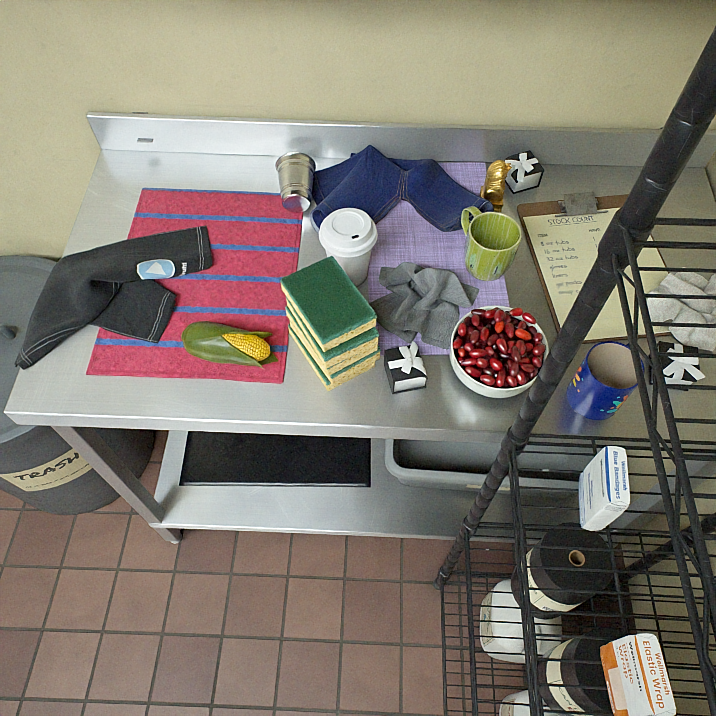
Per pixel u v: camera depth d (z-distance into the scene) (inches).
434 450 66.14
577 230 45.40
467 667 62.89
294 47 42.47
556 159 48.71
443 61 42.87
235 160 49.36
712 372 39.59
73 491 64.44
